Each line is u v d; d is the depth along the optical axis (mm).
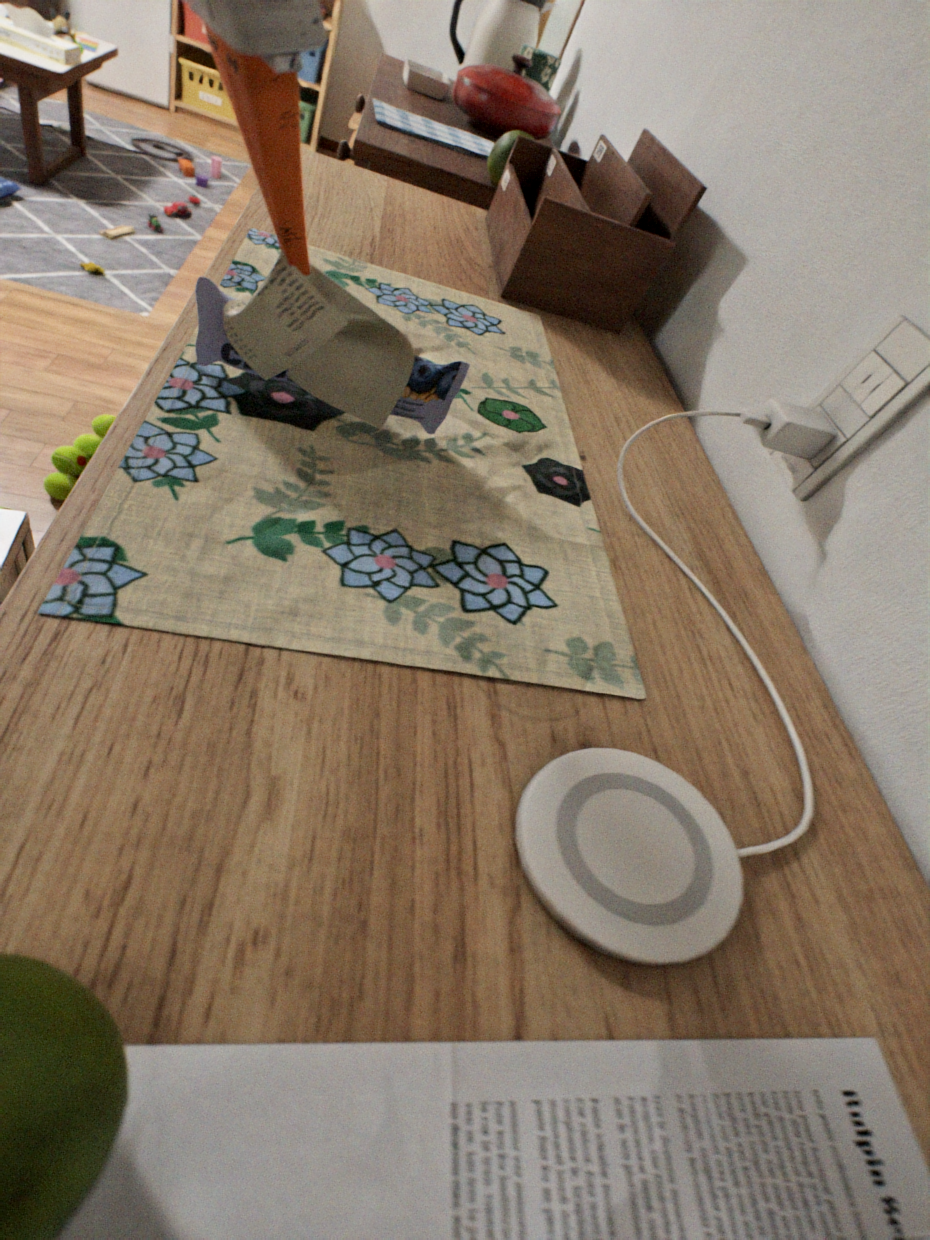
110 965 197
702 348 642
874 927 291
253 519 342
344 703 285
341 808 252
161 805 233
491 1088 205
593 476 483
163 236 2397
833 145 527
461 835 260
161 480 341
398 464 415
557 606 369
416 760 277
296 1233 170
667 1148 208
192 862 223
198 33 3138
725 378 595
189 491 342
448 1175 187
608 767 295
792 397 506
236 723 263
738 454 553
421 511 390
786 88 606
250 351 388
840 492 442
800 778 339
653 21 963
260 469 371
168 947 205
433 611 336
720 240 655
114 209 2422
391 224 717
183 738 252
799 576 459
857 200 488
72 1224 159
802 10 610
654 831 280
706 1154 211
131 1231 162
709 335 635
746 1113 222
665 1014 238
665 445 555
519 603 361
